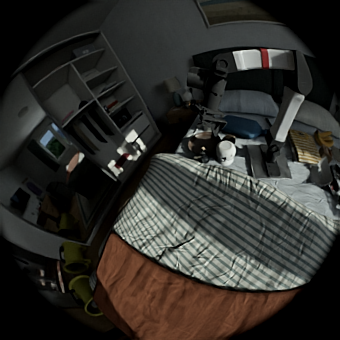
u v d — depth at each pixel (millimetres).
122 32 587
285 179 269
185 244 278
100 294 182
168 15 345
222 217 283
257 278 109
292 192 227
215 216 295
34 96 288
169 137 1837
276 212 185
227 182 331
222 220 277
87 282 440
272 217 189
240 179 302
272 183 302
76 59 500
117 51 894
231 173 335
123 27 511
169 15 344
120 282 212
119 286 199
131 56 953
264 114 502
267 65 105
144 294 173
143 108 1533
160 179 470
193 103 1078
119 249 319
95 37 500
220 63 161
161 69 1040
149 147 1743
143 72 1166
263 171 343
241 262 170
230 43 439
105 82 1299
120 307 123
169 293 166
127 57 979
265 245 162
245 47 373
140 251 302
